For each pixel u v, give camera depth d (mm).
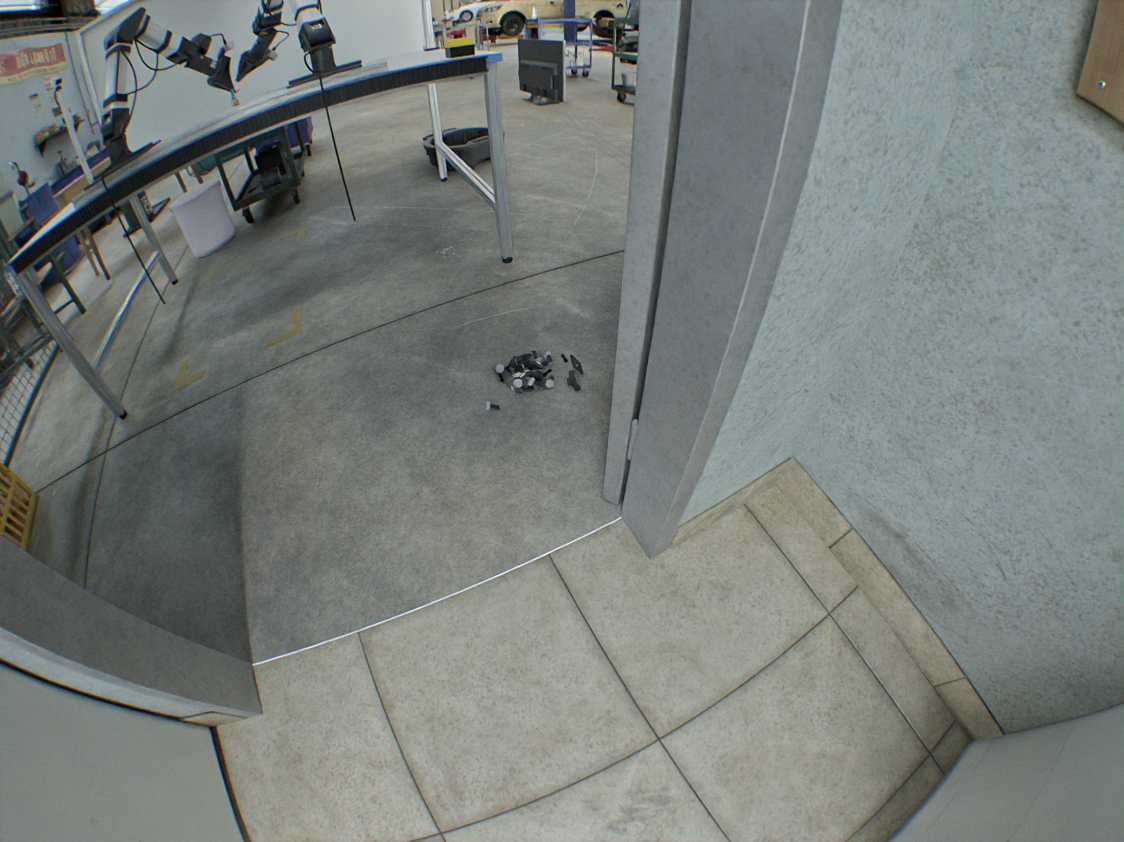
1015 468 379
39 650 154
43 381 1035
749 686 612
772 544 794
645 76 305
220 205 1632
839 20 178
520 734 566
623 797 493
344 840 392
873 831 381
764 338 413
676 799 486
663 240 436
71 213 521
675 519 671
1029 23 161
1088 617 260
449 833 435
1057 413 309
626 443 685
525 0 9547
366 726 547
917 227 424
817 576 741
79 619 237
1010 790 241
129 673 278
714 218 330
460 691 610
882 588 654
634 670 644
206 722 448
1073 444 292
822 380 603
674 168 379
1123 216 169
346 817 424
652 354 509
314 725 530
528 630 691
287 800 419
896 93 250
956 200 358
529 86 3363
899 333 511
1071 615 288
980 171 312
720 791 489
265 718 517
